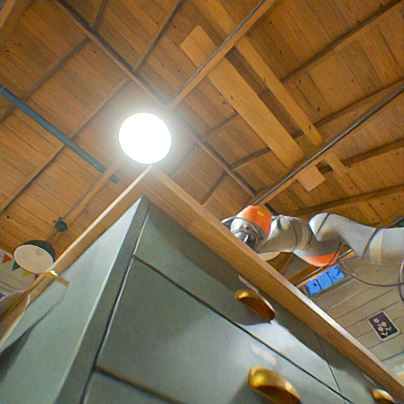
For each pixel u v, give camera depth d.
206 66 1.795
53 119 2.740
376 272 2.997
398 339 2.446
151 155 1.663
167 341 0.270
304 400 0.392
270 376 0.330
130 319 0.254
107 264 0.299
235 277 0.492
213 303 0.380
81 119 2.852
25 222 2.695
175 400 0.234
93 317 0.226
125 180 3.086
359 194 3.113
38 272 2.093
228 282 0.457
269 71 1.941
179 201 0.447
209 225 0.472
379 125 2.413
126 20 2.584
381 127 2.420
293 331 0.529
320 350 0.571
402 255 0.860
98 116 2.919
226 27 1.801
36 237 2.744
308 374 0.463
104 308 0.240
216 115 3.048
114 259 0.291
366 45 1.996
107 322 0.234
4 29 1.704
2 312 0.432
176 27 2.447
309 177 2.375
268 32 2.185
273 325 0.479
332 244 1.029
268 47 2.273
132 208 0.414
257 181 3.634
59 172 2.795
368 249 0.929
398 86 1.978
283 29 2.127
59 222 2.388
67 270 0.485
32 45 2.623
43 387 0.197
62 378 0.182
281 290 0.558
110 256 0.313
